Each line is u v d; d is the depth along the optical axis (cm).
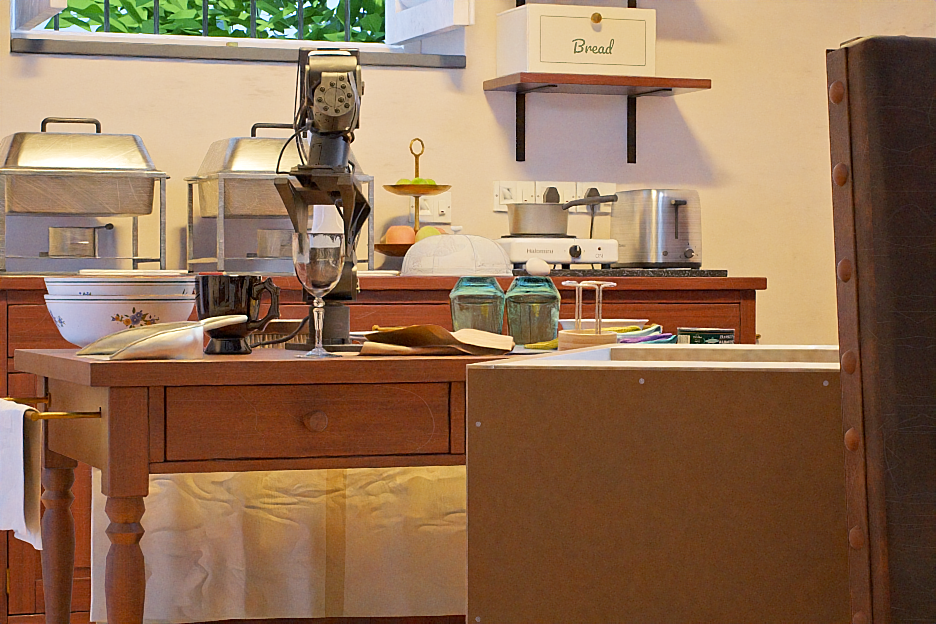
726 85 578.9
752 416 122.8
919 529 104.8
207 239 532.5
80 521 471.6
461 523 384.7
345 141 319.7
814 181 588.0
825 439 121.9
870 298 106.6
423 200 550.8
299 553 374.3
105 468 302.2
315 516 375.1
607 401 124.7
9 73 516.0
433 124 551.6
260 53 534.5
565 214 535.1
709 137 577.4
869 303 106.7
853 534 107.3
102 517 363.2
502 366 126.4
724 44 578.6
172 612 367.1
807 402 122.1
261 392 308.0
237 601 370.6
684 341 335.6
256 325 326.9
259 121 536.5
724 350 160.2
